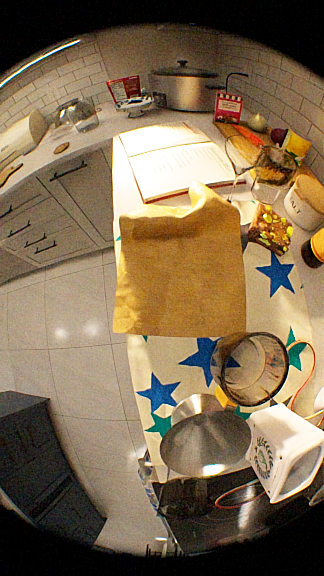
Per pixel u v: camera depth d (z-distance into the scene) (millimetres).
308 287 264
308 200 222
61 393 1133
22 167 481
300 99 162
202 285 282
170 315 278
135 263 296
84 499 702
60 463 815
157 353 271
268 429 164
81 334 1224
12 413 681
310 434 107
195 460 165
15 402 882
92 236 1050
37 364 1204
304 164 311
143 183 335
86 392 1121
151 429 238
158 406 249
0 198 477
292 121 270
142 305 284
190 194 294
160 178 334
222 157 336
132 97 429
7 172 483
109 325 1218
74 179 597
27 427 715
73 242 1073
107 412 1072
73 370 1169
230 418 176
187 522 147
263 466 133
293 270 274
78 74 320
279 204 309
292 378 231
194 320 273
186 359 264
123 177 364
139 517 695
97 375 1145
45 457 718
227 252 292
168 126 394
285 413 185
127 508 757
